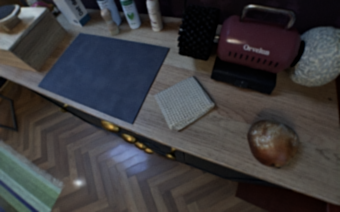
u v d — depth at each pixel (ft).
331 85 1.186
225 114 1.208
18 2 2.830
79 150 4.305
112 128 1.689
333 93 1.154
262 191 2.234
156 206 3.453
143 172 3.836
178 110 1.234
